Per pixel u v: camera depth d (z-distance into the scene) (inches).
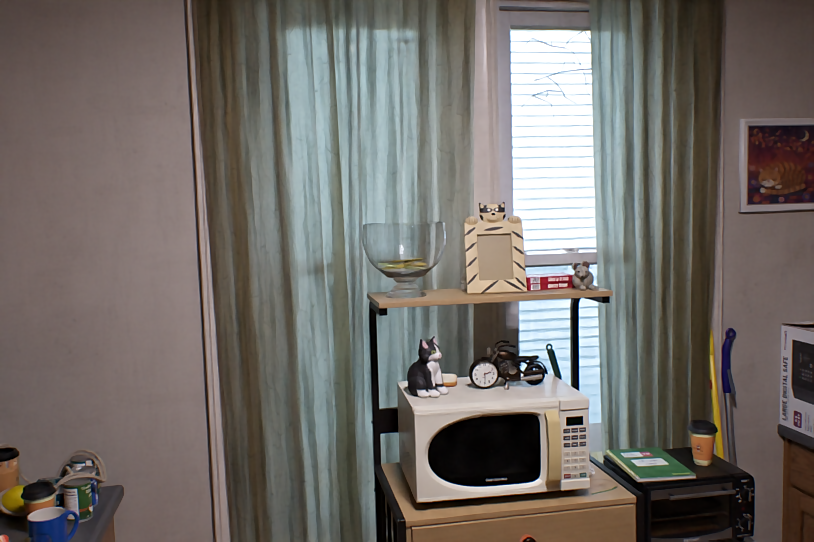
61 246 83.84
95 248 84.51
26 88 81.87
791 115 98.63
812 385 95.33
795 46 97.91
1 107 81.58
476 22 89.50
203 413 88.17
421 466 72.17
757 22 96.67
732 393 97.71
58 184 83.26
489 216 80.96
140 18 83.35
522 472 74.38
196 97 84.13
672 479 79.71
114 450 86.70
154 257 85.73
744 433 101.29
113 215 84.56
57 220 83.55
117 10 82.86
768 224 99.34
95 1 82.39
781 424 101.71
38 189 82.93
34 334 84.10
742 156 97.17
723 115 95.82
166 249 85.89
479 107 90.41
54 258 83.82
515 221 81.12
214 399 87.12
